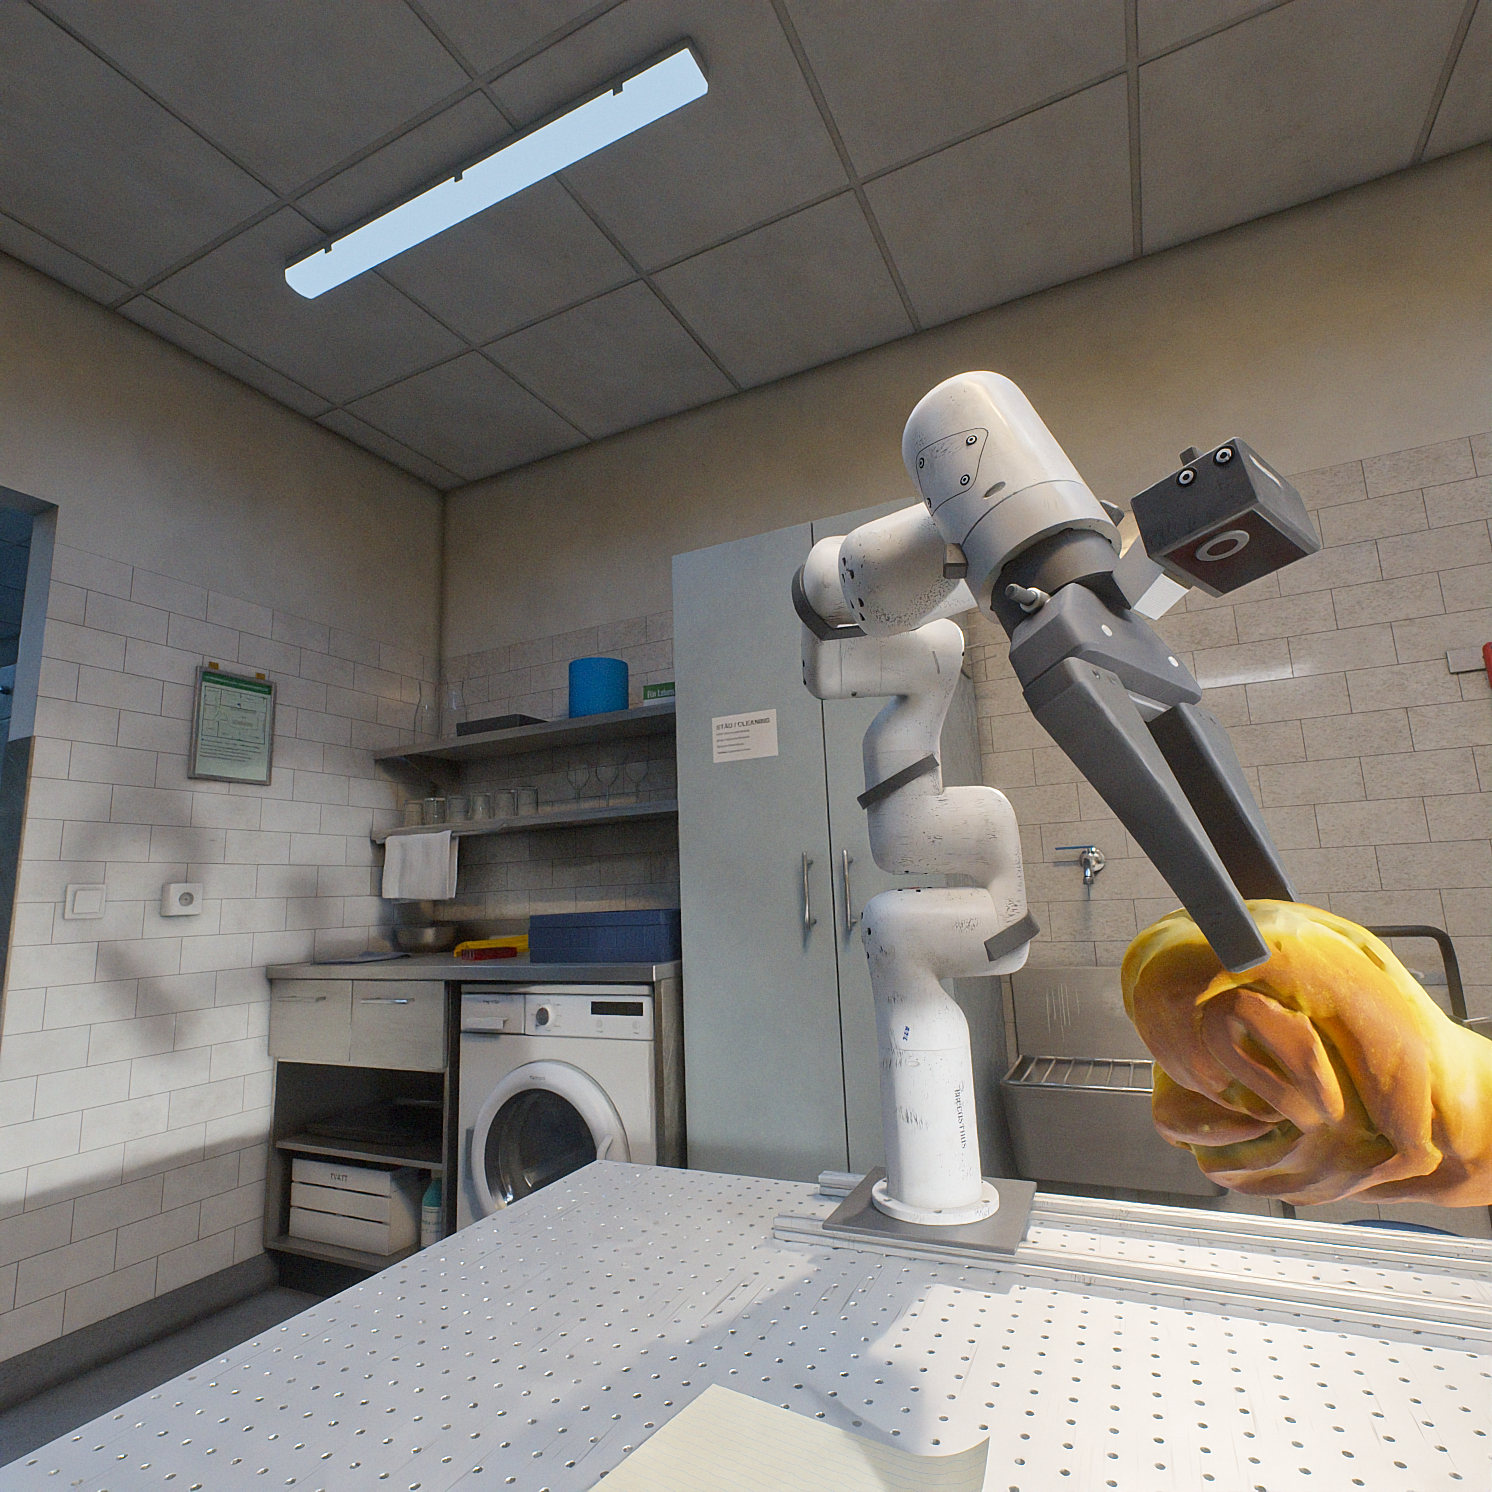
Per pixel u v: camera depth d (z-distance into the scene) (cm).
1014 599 37.4
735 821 193.3
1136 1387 55.8
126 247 204.9
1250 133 186.3
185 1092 221.1
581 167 187.9
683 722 203.4
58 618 207.0
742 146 184.3
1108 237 214.7
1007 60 167.6
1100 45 165.4
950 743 189.4
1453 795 177.9
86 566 214.0
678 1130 187.3
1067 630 34.7
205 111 171.3
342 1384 60.1
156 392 234.8
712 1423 53.8
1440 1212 169.6
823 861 182.3
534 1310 70.4
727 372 264.1
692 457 279.9
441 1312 70.3
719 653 201.6
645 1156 186.5
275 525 263.6
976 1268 74.3
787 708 191.4
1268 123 184.1
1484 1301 61.1
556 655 294.4
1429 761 180.5
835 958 178.1
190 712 233.4
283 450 269.1
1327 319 201.1
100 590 216.3
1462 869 175.6
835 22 158.9
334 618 279.4
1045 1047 203.8
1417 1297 62.3
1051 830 213.0
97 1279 198.9
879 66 167.8
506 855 291.9
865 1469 48.9
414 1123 245.7
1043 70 170.0
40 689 201.9
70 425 214.3
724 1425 53.5
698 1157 185.8
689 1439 52.3
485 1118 201.8
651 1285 73.6
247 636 251.0
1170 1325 63.4
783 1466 49.5
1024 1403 54.6
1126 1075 194.7
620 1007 194.1
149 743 222.8
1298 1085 30.3
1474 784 176.6
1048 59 167.8
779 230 208.0
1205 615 204.0
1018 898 84.8
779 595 196.4
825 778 185.0
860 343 252.1
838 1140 172.4
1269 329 206.5
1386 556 189.2
